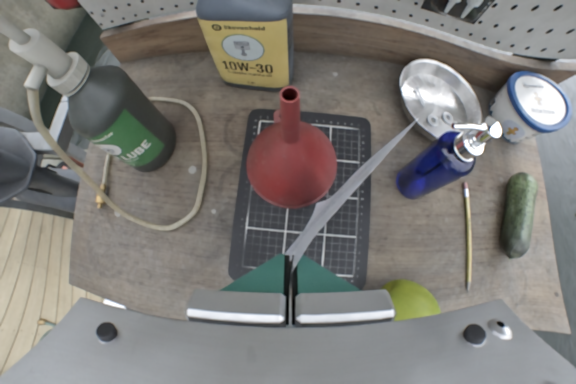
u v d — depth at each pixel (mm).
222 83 400
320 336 56
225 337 55
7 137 360
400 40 341
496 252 323
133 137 277
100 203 352
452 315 56
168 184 366
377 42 358
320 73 398
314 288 84
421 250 333
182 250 345
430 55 354
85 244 350
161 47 399
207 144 377
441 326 53
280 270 96
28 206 818
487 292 310
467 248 325
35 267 1205
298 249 108
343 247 335
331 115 377
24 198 524
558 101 290
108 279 337
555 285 304
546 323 292
